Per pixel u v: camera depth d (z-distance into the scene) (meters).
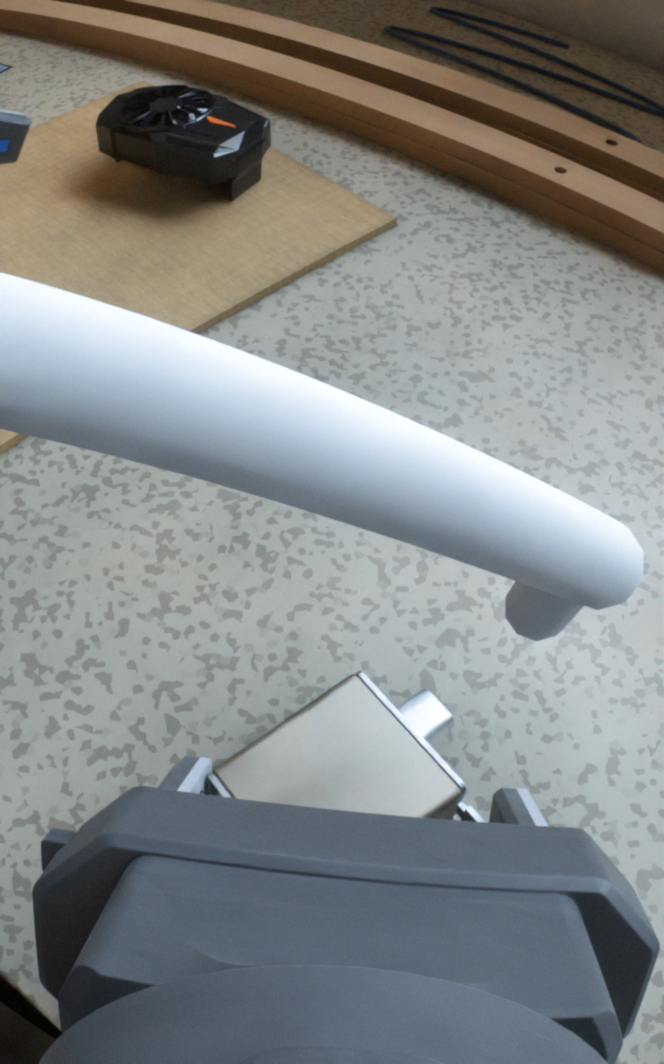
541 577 0.055
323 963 0.127
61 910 0.158
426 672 0.282
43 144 0.459
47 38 0.567
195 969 0.121
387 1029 0.086
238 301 0.377
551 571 0.054
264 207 0.419
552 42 0.560
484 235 0.416
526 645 0.288
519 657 0.286
